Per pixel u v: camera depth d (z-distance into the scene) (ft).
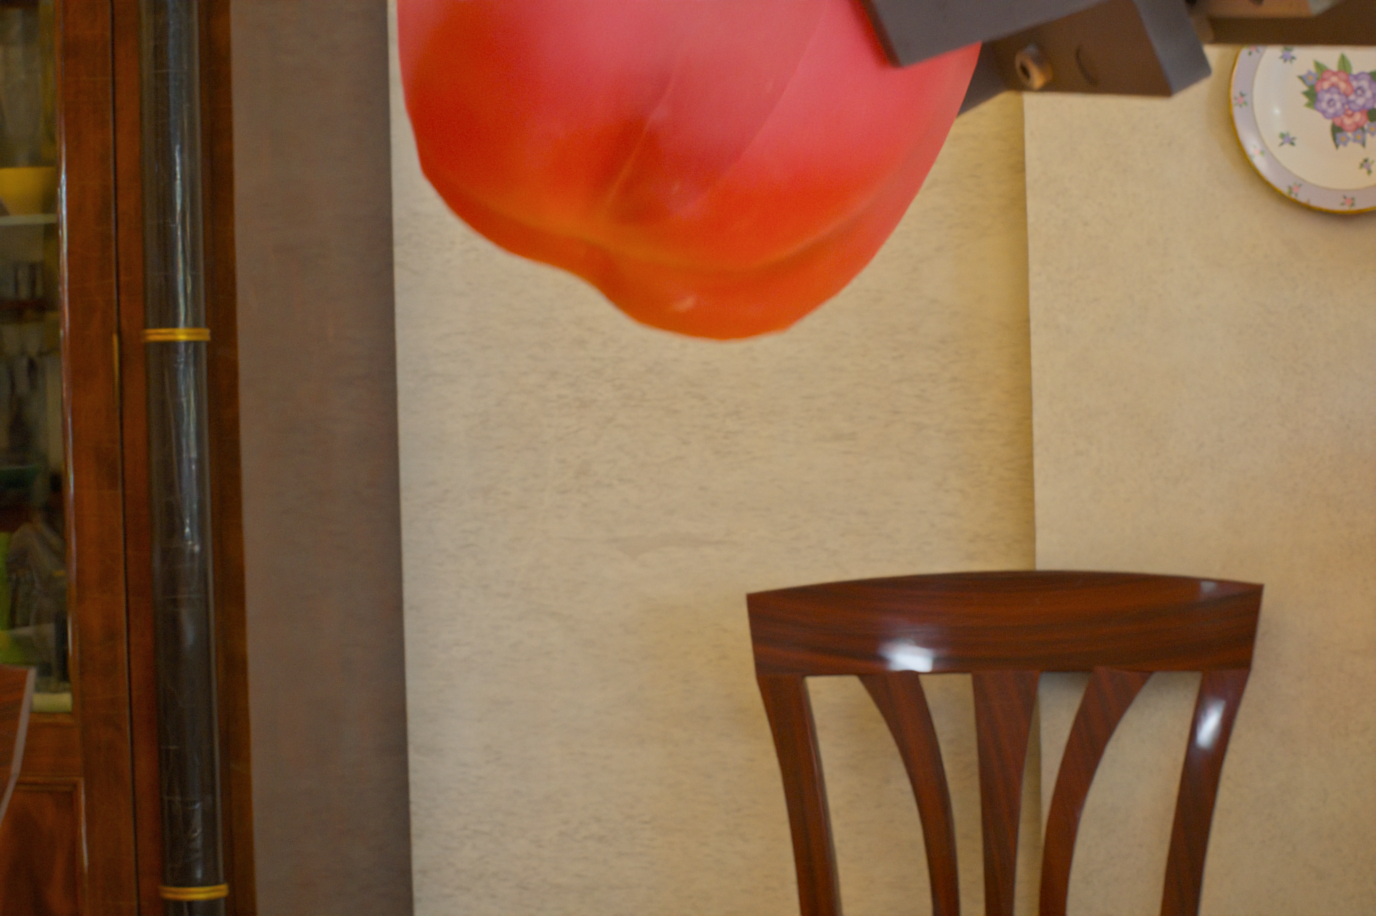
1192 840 10.854
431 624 12.241
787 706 11.243
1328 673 11.129
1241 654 10.952
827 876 11.107
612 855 12.104
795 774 11.191
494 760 12.197
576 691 12.123
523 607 12.162
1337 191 11.021
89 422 10.796
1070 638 11.173
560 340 12.113
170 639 10.610
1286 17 1.621
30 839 10.903
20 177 11.151
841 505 11.893
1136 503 11.265
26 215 11.201
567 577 12.123
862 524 11.878
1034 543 11.741
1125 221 11.256
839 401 11.888
